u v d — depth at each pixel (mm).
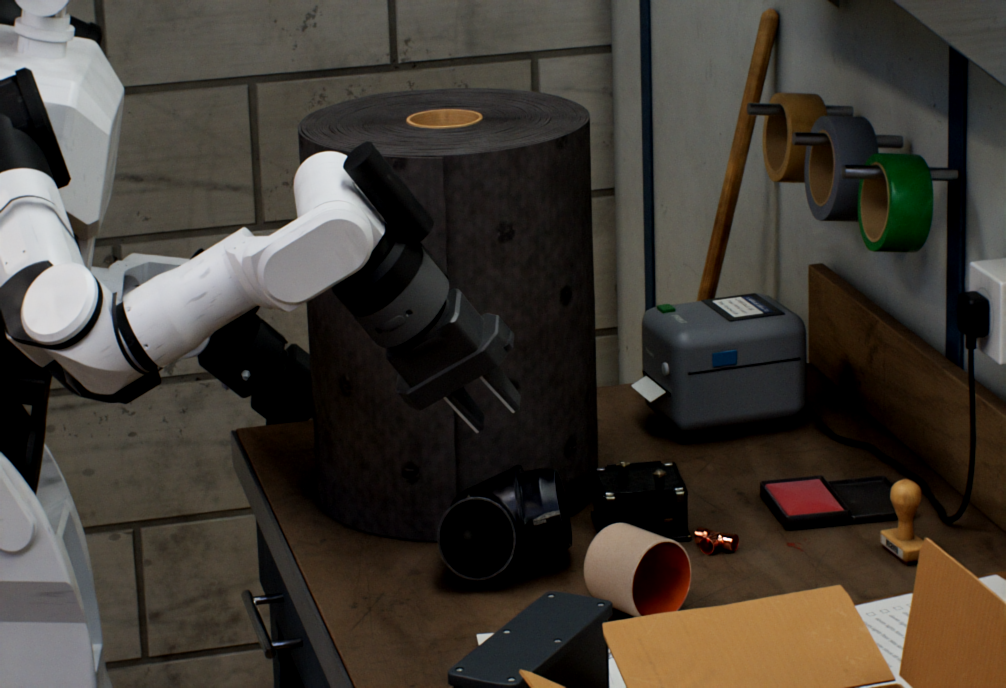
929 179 2967
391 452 2946
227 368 3346
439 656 2677
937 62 3067
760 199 3720
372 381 2934
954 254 3056
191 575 4436
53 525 3083
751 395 3218
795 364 3225
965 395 2995
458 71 4327
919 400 3129
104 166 2896
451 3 4296
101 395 2611
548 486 2838
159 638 4450
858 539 2923
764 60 3577
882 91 3240
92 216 2898
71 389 2630
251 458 3230
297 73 4271
